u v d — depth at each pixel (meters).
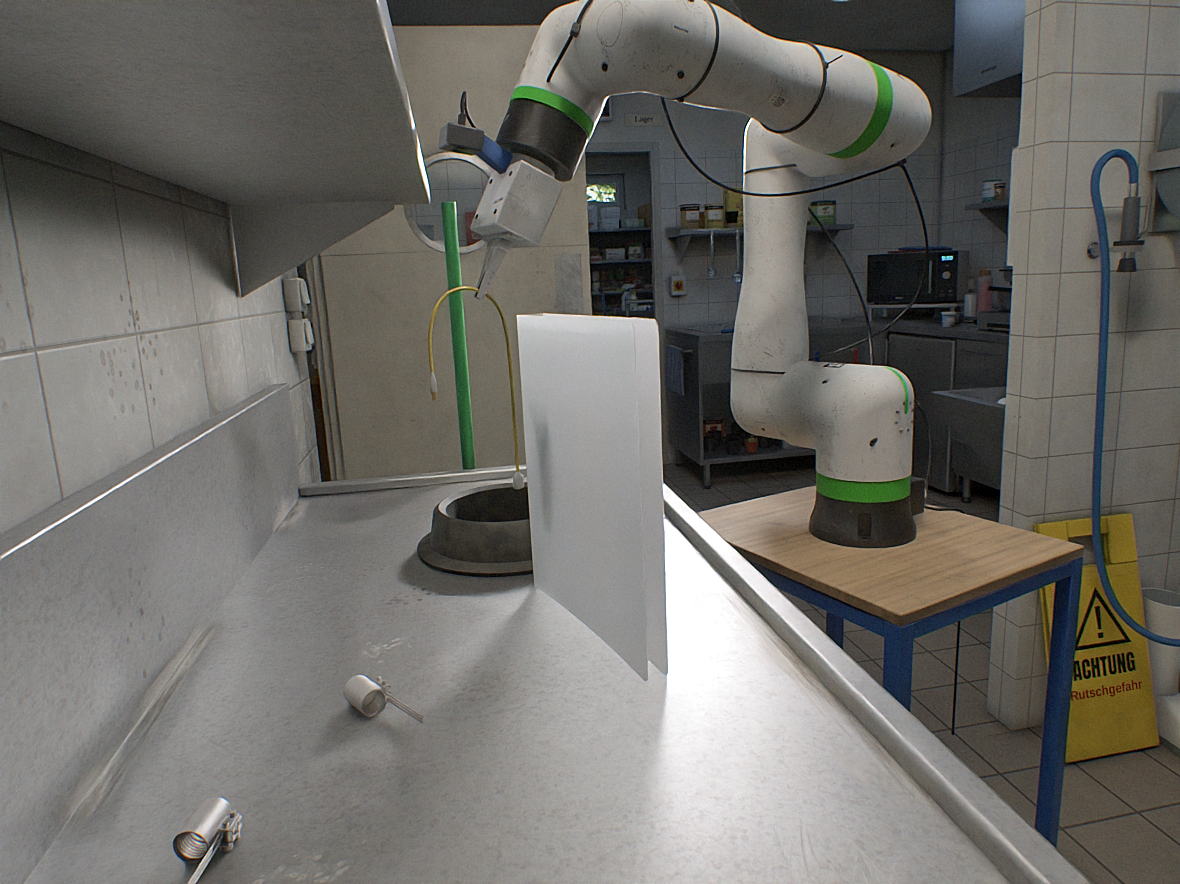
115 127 0.601
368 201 1.191
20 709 0.483
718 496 4.322
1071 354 1.855
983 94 3.572
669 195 4.792
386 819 0.516
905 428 1.079
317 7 0.371
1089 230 1.803
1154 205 1.810
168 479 0.762
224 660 0.753
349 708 0.657
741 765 0.557
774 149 1.159
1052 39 1.707
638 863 0.467
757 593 0.814
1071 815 1.705
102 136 0.631
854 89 0.931
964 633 2.584
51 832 0.504
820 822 0.495
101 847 0.499
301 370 1.605
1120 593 1.929
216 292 1.064
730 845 0.479
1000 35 3.219
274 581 0.957
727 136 4.792
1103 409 1.759
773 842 0.479
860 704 0.602
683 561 0.962
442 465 2.673
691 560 0.965
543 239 2.582
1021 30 3.099
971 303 4.332
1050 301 1.818
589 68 0.828
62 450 0.620
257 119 0.602
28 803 0.482
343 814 0.523
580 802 0.525
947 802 0.494
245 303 1.210
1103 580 1.815
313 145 0.721
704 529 1.025
